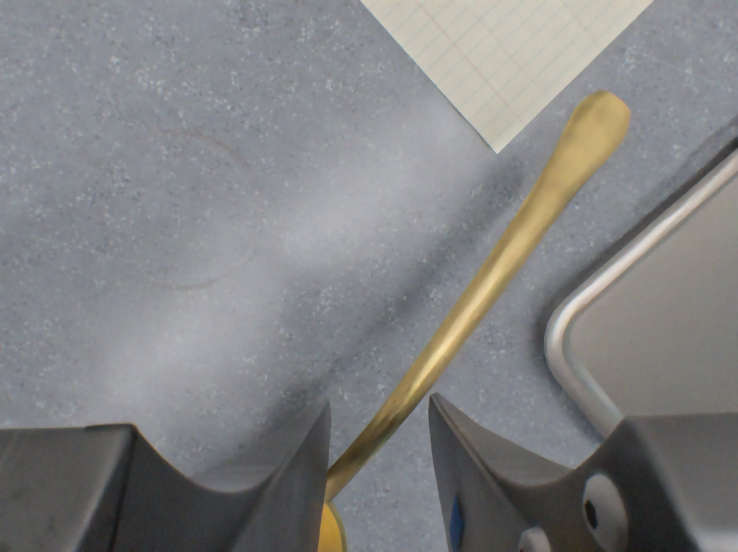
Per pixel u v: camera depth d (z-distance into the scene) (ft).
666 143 0.744
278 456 0.305
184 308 0.680
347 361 0.711
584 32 0.716
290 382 0.703
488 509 0.267
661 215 0.699
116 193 0.660
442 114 0.703
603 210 0.740
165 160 0.664
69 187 0.652
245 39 0.665
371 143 0.694
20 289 0.654
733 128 0.755
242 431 0.700
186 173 0.668
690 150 0.750
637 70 0.732
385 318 0.713
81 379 0.670
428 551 0.744
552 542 0.186
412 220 0.708
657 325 0.757
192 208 0.672
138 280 0.670
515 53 0.706
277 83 0.674
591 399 0.694
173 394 0.686
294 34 0.672
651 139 0.741
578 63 0.718
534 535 0.194
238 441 0.700
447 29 0.693
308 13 0.673
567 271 0.740
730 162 0.695
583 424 0.759
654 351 0.759
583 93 0.724
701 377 0.771
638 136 0.739
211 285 0.682
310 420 0.391
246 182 0.678
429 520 0.741
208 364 0.688
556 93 0.717
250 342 0.693
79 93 0.646
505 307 0.732
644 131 0.739
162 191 0.666
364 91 0.688
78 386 0.670
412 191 0.705
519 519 0.219
